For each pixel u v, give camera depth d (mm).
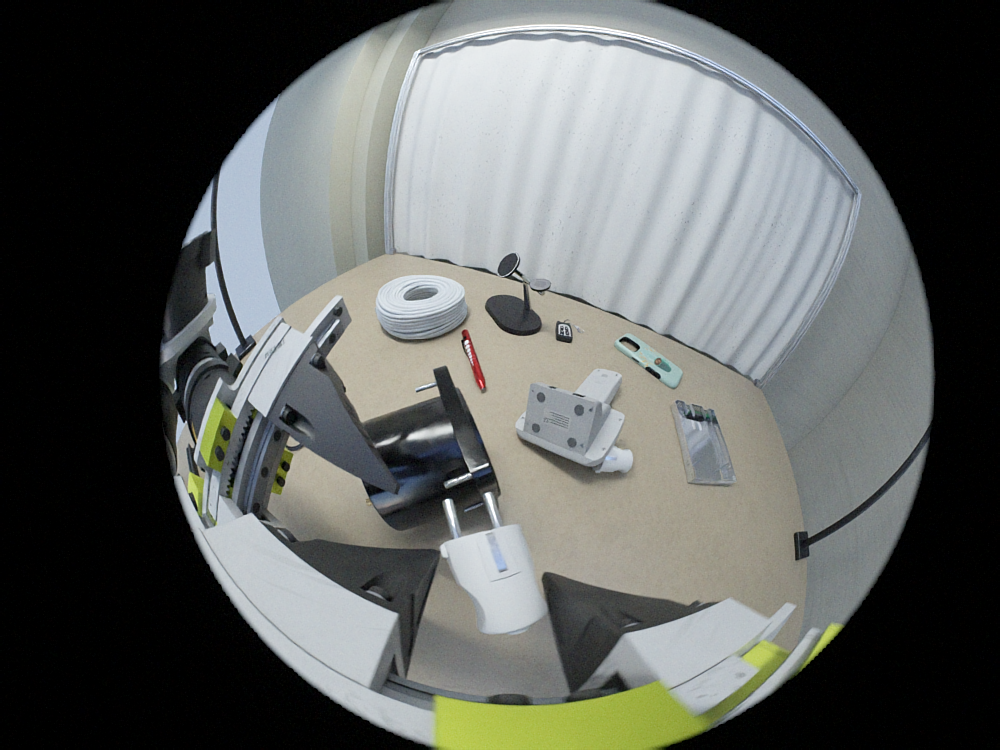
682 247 435
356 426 75
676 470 289
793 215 255
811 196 185
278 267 697
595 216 458
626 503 244
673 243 429
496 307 460
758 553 192
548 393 240
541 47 155
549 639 124
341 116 198
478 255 596
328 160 302
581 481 255
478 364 332
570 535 207
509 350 389
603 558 193
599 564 188
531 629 130
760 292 418
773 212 281
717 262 425
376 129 327
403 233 593
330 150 276
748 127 166
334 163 327
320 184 362
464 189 465
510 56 180
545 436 247
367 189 475
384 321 324
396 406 264
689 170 312
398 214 541
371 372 288
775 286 384
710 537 217
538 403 248
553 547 195
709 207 350
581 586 67
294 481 146
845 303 323
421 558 59
